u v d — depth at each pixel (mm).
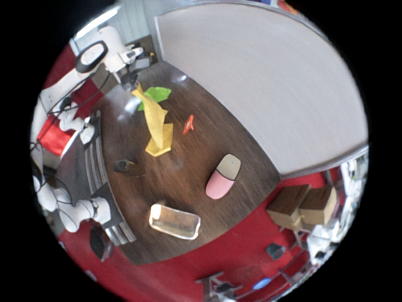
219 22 241
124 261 777
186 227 467
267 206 1215
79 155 1513
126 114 746
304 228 611
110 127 709
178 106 746
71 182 1240
